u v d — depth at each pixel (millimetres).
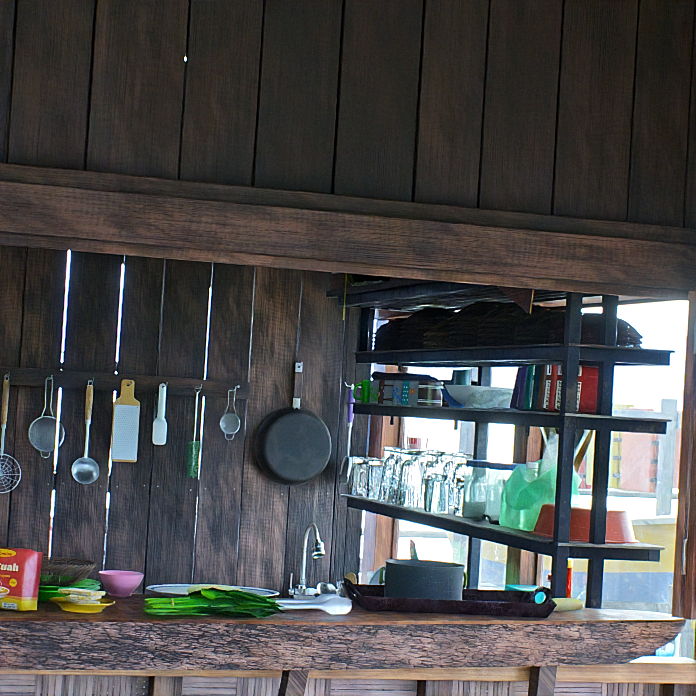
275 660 3433
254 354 6281
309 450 6277
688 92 3973
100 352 6124
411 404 5173
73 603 3424
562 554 4080
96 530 6111
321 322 6353
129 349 6153
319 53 3728
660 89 3953
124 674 3555
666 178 3954
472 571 5150
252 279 6282
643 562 8830
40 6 3561
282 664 3445
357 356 5662
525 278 3804
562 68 3885
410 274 3730
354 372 6385
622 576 8962
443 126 3804
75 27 3581
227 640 3378
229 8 3673
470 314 4845
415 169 3788
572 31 3894
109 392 6131
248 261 3630
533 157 3864
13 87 3543
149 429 6168
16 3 3569
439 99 3802
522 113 3858
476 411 4625
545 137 3872
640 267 3852
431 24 3799
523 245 3775
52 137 3564
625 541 4188
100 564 6113
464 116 3818
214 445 6234
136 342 6160
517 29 3857
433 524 4880
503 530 4386
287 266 3653
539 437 5130
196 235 3572
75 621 3253
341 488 6364
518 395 4397
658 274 3864
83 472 6067
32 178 3513
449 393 4889
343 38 3743
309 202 3676
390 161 3768
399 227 3695
